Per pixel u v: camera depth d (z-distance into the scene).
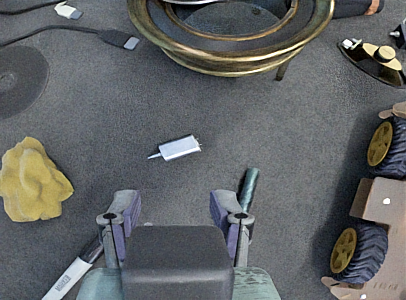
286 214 0.306
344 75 0.323
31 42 0.362
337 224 0.300
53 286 0.299
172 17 0.237
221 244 0.077
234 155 0.319
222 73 0.265
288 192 0.309
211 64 0.250
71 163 0.332
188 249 0.074
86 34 0.356
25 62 0.355
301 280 0.294
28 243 0.322
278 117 0.321
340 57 0.326
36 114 0.344
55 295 0.293
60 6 0.359
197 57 0.218
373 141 0.297
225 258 0.071
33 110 0.346
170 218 0.314
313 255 0.297
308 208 0.305
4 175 0.298
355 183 0.305
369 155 0.293
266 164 0.315
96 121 0.337
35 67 0.352
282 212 0.306
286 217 0.305
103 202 0.322
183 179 0.319
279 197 0.309
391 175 0.265
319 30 0.214
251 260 0.301
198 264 0.068
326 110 0.318
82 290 0.083
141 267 0.066
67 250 0.317
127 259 0.070
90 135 0.335
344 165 0.308
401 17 0.328
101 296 0.080
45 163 0.320
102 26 0.356
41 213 0.302
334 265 0.269
